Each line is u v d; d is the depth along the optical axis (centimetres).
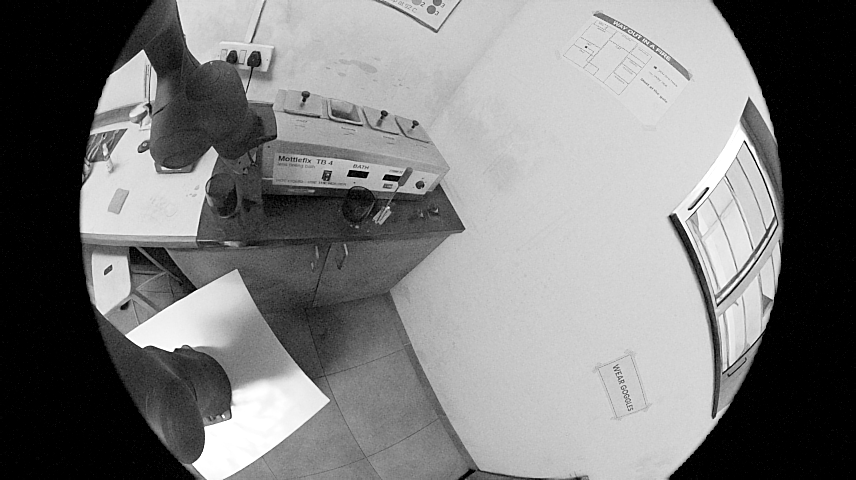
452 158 92.3
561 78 53.3
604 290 46.1
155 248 48.9
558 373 52.5
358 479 45.9
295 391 28.7
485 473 60.8
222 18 20.6
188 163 15.7
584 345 47.9
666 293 30.7
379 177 58.9
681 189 28.6
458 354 88.3
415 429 85.0
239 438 12.2
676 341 23.9
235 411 16.5
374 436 71.9
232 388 19.8
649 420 18.7
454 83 85.8
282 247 47.0
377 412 83.9
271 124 28.1
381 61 64.7
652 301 33.8
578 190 53.5
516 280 69.1
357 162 50.7
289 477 27.8
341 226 53.7
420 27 57.9
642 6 19.9
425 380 105.8
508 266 71.8
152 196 19.3
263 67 42.6
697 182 24.1
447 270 94.7
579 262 52.9
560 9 45.8
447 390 93.0
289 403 26.0
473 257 83.8
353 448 61.0
